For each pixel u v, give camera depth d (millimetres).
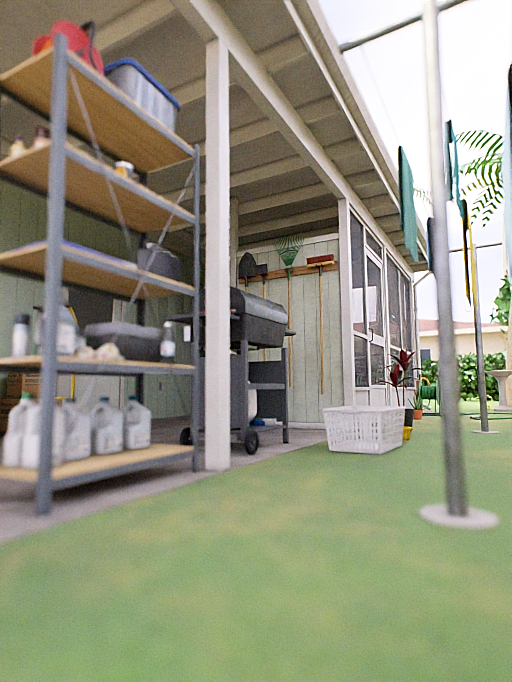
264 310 3013
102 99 1887
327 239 4471
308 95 3356
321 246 4508
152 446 2190
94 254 1710
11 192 4398
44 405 1463
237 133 3758
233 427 2770
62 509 1496
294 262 4642
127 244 5741
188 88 3209
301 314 4548
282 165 4261
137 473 2119
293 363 4541
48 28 2742
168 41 2837
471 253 3070
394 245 6866
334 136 3896
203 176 4589
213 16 2353
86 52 1884
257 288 4836
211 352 2231
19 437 1653
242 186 4820
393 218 5630
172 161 2390
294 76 3154
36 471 1551
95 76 1739
